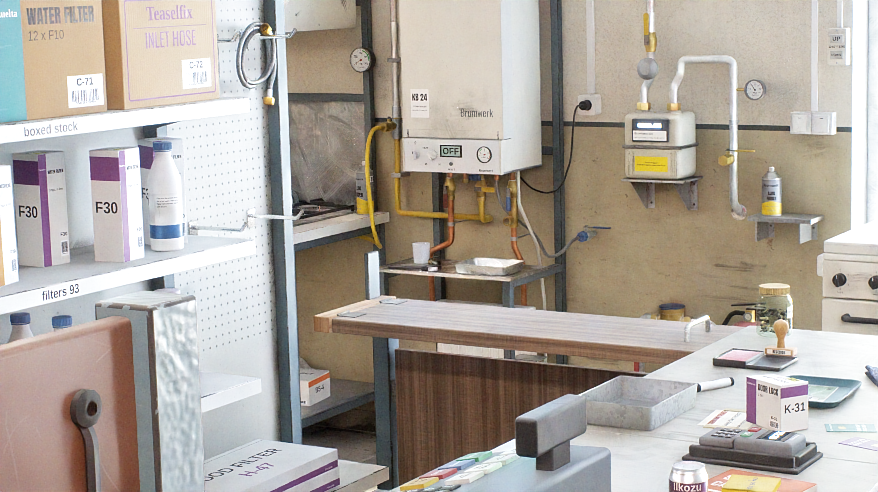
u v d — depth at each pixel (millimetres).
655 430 3118
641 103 6003
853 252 5113
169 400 707
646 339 3921
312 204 6823
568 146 6319
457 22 6102
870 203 5937
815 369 3562
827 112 5779
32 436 656
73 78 3498
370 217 6462
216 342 4390
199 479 726
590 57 6205
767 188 5847
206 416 4371
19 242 3685
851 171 5797
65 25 3471
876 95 5875
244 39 4306
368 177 6444
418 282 6733
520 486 2537
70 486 675
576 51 6250
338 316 4301
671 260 6171
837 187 5823
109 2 3603
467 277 6098
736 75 5895
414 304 4423
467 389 4410
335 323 4264
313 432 6965
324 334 6998
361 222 6582
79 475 679
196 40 3823
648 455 2957
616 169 6233
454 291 6654
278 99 4495
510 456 2715
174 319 707
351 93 6746
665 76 6086
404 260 6453
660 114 5937
